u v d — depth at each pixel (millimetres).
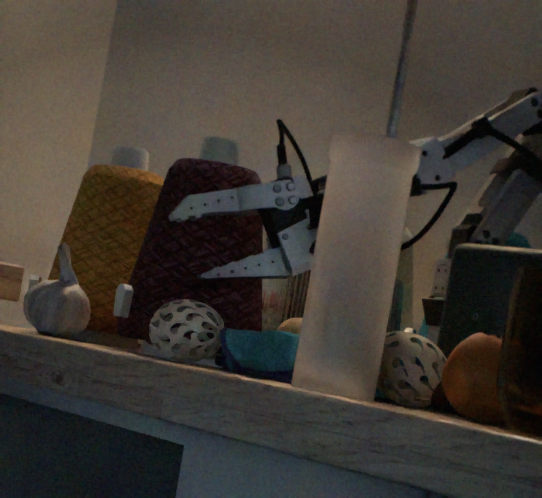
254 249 1042
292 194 980
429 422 694
